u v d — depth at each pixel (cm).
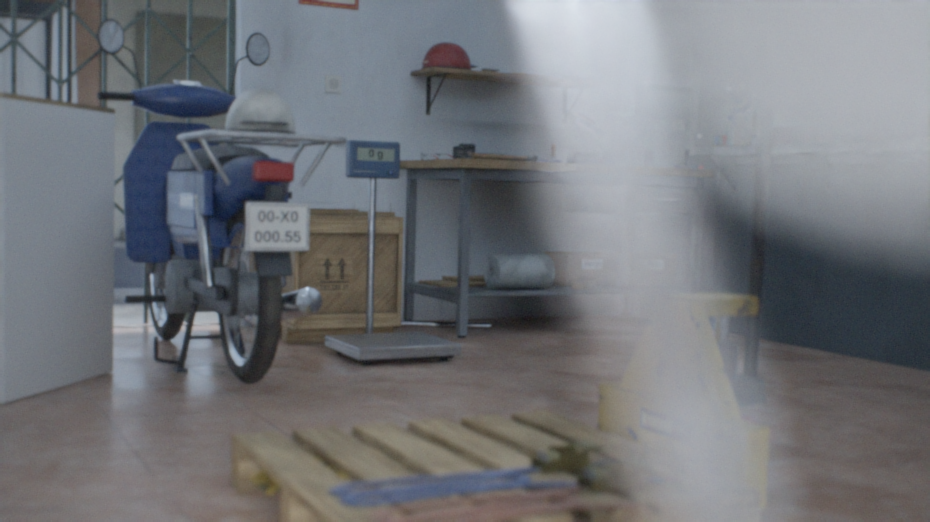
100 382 356.5
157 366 390.5
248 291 337.8
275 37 505.4
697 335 22.0
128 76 1215.0
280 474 205.8
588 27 20.5
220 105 422.5
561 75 21.0
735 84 20.0
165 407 319.7
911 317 435.6
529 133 570.5
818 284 480.4
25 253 324.5
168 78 1231.0
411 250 536.8
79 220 351.7
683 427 22.4
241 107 320.9
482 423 255.8
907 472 267.0
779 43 18.7
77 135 348.6
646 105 21.1
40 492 229.5
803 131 19.0
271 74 505.8
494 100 559.7
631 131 21.0
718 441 22.5
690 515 22.9
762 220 248.3
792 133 19.2
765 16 18.8
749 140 20.3
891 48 16.7
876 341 451.6
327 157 521.0
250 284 338.8
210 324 508.4
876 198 18.6
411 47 536.7
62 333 344.9
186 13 1238.9
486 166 481.5
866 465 272.9
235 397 337.7
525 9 21.2
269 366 330.0
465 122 553.1
